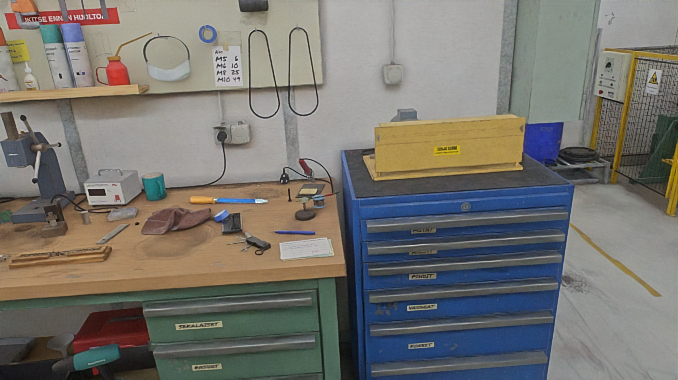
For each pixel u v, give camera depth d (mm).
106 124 1868
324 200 1738
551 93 1735
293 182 1943
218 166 1955
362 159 1794
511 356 1633
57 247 1479
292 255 1344
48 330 2202
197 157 1937
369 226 1399
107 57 1663
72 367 1597
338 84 1859
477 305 1564
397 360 1630
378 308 1547
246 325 1389
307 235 1469
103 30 1697
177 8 1684
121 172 1802
